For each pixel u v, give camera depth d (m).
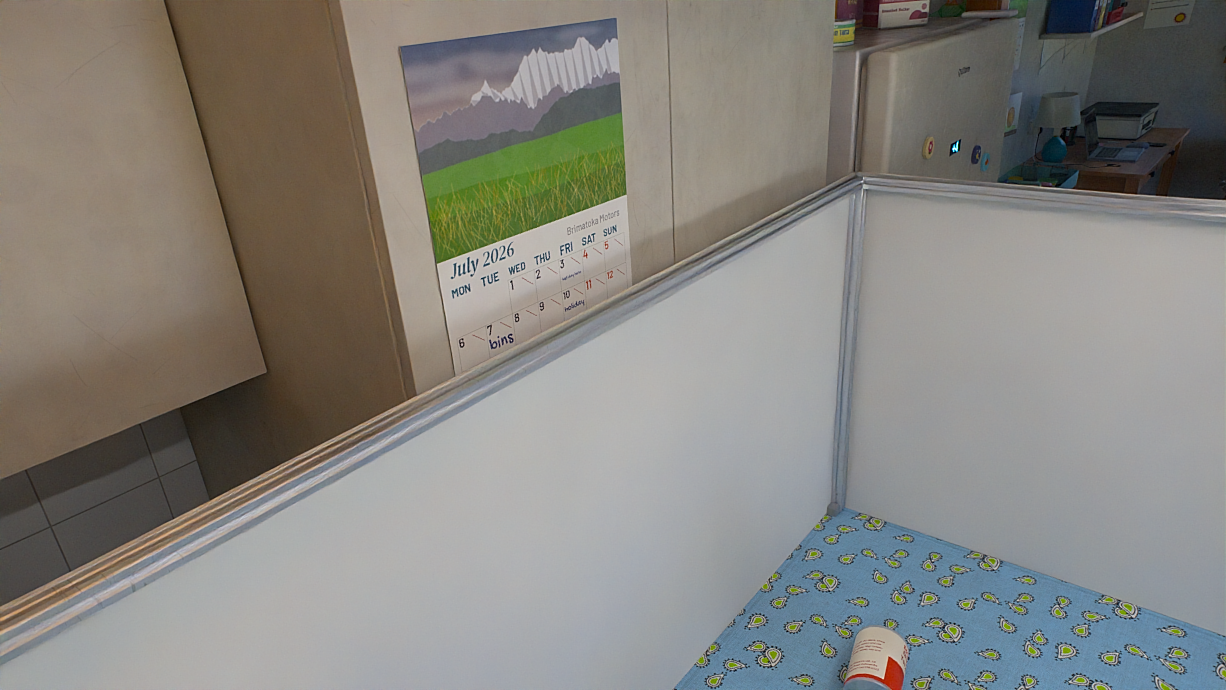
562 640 0.948
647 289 0.896
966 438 1.363
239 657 0.615
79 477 1.187
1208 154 5.233
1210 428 1.137
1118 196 1.092
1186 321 1.106
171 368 0.926
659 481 1.042
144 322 0.892
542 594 0.897
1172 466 1.185
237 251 0.954
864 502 1.538
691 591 1.182
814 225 1.230
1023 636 1.251
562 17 0.862
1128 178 4.305
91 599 0.505
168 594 0.560
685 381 1.037
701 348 1.050
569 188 0.926
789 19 1.209
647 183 1.038
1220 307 1.077
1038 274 1.198
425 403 0.691
